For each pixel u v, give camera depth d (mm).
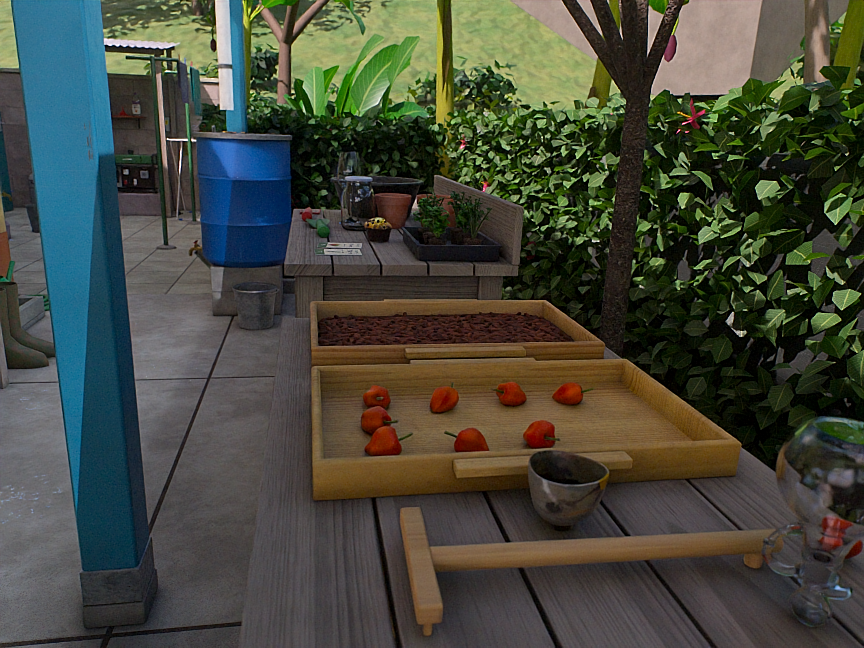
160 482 2134
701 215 1861
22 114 8008
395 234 1991
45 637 1481
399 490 717
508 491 739
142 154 8132
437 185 2506
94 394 1368
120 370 1375
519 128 3334
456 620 540
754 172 1681
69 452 1395
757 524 695
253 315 3722
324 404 929
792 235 1566
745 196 1785
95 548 1464
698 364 2012
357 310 1342
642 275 2333
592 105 2626
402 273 1556
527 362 1024
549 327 1305
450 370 1001
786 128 1450
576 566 615
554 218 3008
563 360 1038
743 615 559
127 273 5014
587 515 645
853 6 5249
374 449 772
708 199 1951
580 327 1223
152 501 2026
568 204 3004
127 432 1421
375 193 2218
